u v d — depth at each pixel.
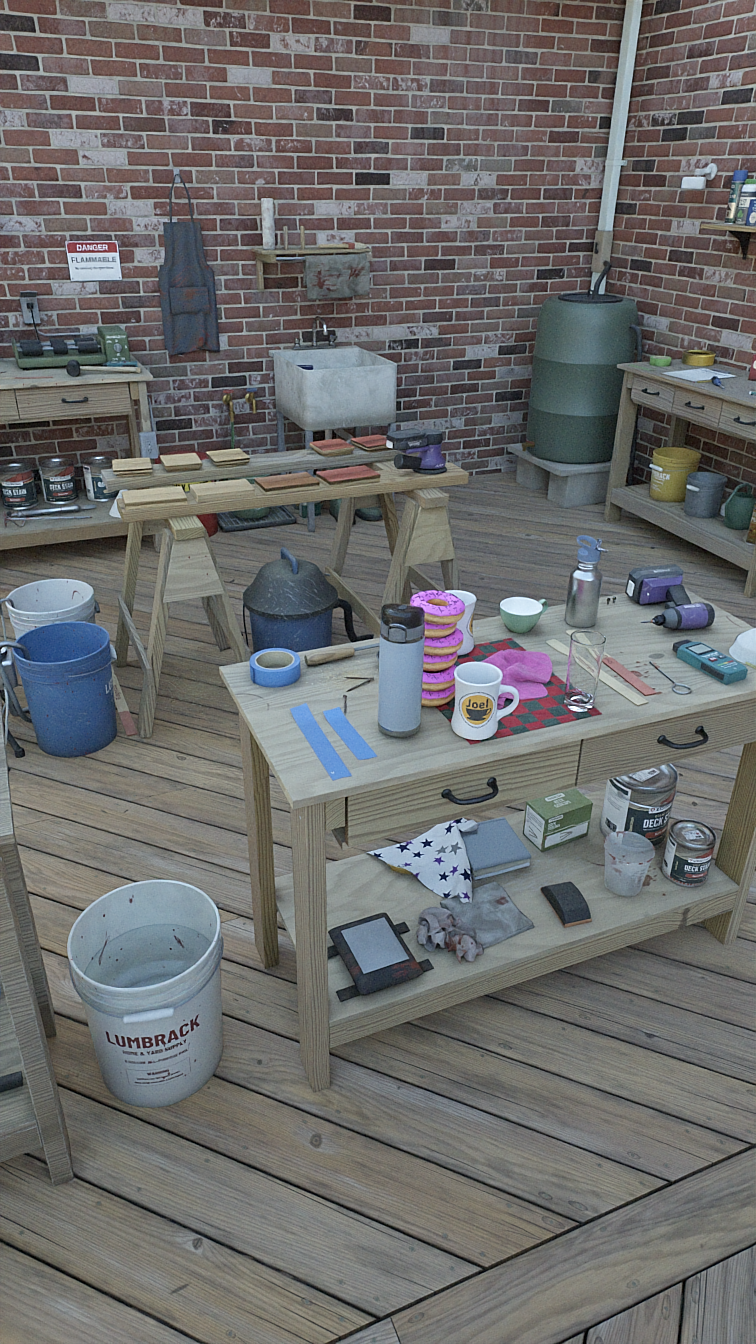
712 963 2.238
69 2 3.974
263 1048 2.005
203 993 1.800
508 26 4.708
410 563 3.164
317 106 4.529
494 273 5.274
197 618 3.923
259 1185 1.739
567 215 5.292
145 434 4.247
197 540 2.819
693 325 4.849
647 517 4.734
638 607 2.176
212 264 4.659
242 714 1.752
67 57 4.057
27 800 2.782
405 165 4.813
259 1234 1.661
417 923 2.068
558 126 5.038
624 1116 1.874
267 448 5.217
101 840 2.618
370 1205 1.708
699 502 4.510
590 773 1.795
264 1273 1.604
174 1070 1.836
